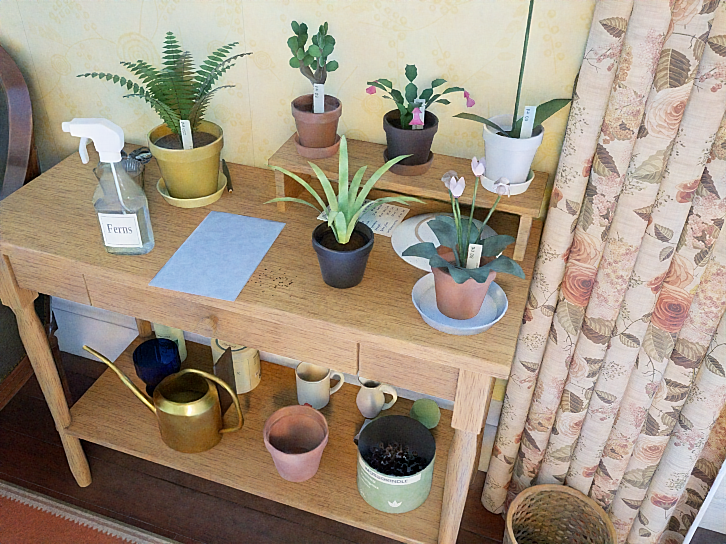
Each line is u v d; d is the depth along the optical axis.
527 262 1.178
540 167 1.252
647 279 1.109
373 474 1.334
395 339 1.011
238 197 1.332
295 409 1.465
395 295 1.095
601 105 1.005
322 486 1.434
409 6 1.166
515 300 1.092
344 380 1.720
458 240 1.002
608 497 1.418
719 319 1.106
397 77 1.245
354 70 1.265
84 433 1.532
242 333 1.156
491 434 1.656
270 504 1.648
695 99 0.936
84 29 1.409
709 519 1.600
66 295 1.260
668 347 1.166
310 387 1.553
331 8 1.212
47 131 1.605
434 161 1.237
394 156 1.181
